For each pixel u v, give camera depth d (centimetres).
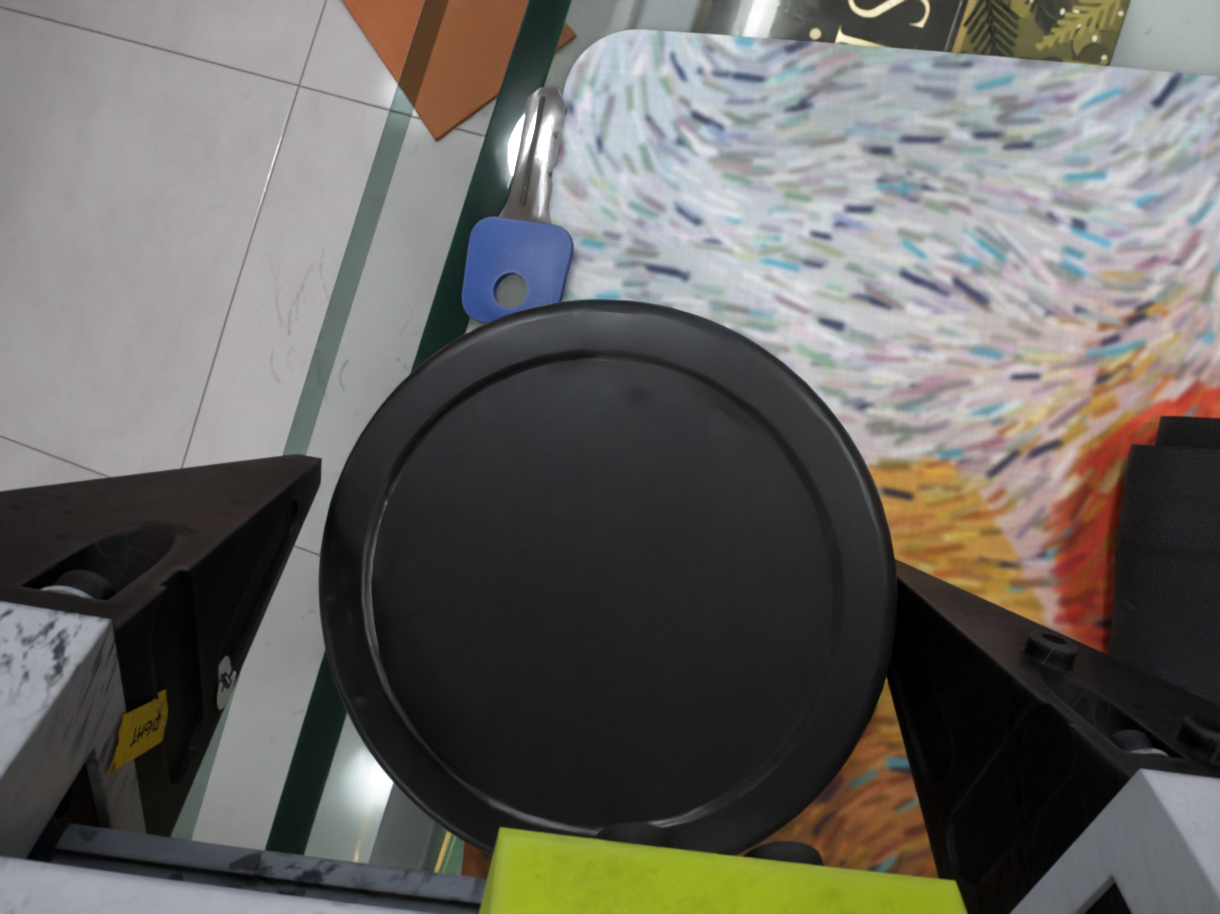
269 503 10.5
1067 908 8.1
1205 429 13.7
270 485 11.1
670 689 11.6
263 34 111.3
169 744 8.6
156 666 7.8
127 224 113.7
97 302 114.3
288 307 110.5
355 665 12.1
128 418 113.5
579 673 11.8
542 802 11.8
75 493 9.4
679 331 11.5
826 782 11.3
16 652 6.1
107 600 7.3
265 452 110.8
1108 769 8.0
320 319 109.9
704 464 11.5
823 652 11.3
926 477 16.0
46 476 115.1
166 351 112.8
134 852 6.5
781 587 11.4
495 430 11.9
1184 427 13.9
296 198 110.5
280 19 111.0
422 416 12.0
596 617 11.7
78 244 114.7
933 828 10.7
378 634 12.1
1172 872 7.0
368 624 12.1
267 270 110.9
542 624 11.8
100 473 114.0
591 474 11.7
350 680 12.1
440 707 12.0
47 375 115.2
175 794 8.8
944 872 10.3
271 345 110.8
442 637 12.0
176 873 6.5
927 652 11.7
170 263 112.8
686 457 11.6
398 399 12.1
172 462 112.6
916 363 16.1
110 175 114.2
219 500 10.1
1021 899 8.8
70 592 7.0
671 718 11.6
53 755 5.9
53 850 6.4
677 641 11.6
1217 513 13.3
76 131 114.9
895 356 16.1
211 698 9.5
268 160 111.0
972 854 9.9
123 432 113.6
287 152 110.7
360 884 6.7
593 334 11.7
